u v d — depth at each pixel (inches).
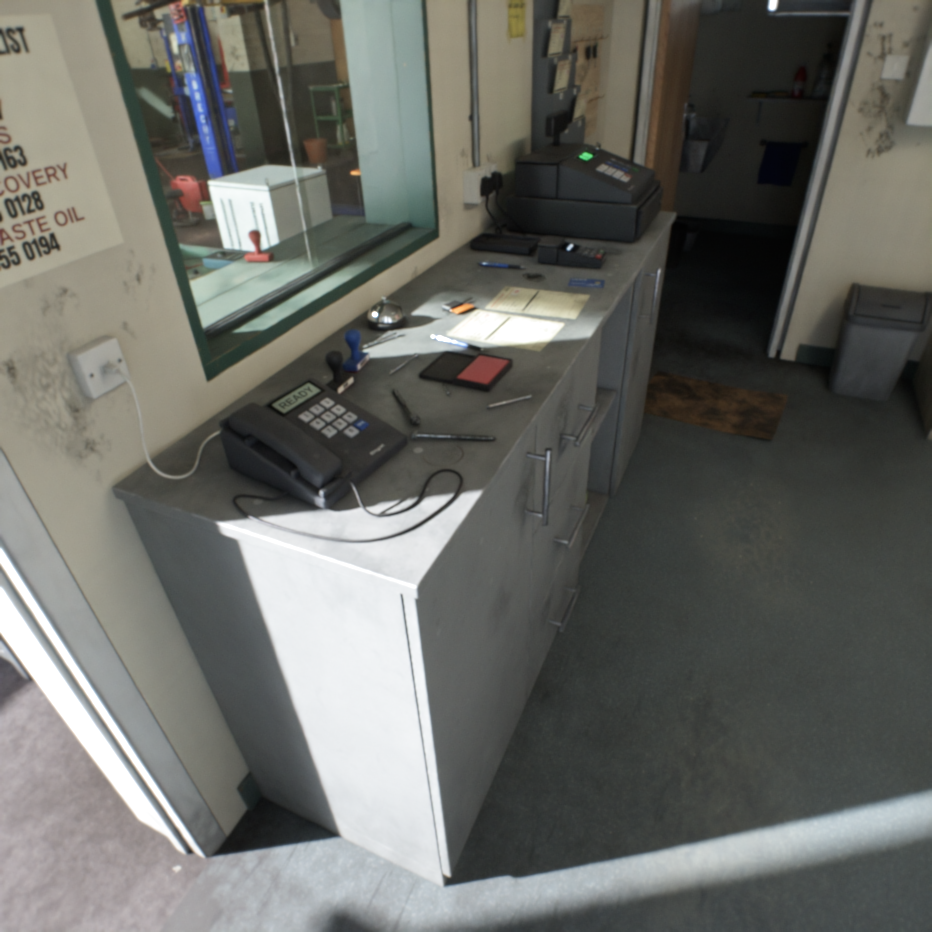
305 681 40.70
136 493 35.83
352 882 52.58
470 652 41.15
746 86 177.05
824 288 117.40
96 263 33.11
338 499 34.25
